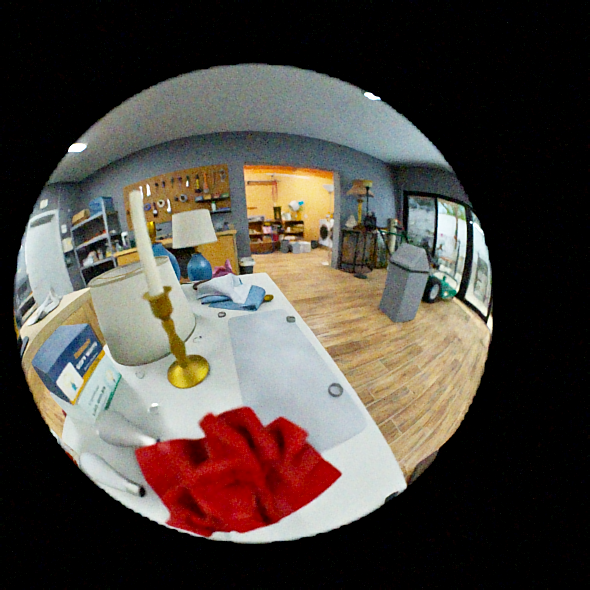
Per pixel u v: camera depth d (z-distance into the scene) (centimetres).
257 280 71.6
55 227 121.9
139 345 29.4
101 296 24.6
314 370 27.4
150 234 50.6
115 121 57.5
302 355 31.1
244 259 280.4
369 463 11.6
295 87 67.7
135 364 29.8
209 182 215.5
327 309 184.7
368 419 17.5
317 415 19.9
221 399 24.0
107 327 26.9
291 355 31.4
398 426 58.3
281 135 191.7
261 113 132.3
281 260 408.9
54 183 70.2
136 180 188.4
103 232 198.3
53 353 12.5
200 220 78.3
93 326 49.6
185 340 37.3
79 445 10.0
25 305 66.8
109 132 73.1
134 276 26.7
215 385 26.5
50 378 9.4
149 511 5.2
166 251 56.7
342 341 134.4
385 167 224.9
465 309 133.7
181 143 175.8
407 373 89.1
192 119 126.6
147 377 27.6
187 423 20.0
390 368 98.2
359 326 149.8
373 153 199.4
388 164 220.5
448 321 125.1
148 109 70.6
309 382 25.3
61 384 11.3
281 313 45.7
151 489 9.5
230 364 30.8
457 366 69.0
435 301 172.4
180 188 208.6
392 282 145.3
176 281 38.0
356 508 5.6
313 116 128.4
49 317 28.3
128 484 7.7
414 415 59.0
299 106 108.7
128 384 25.5
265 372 28.2
